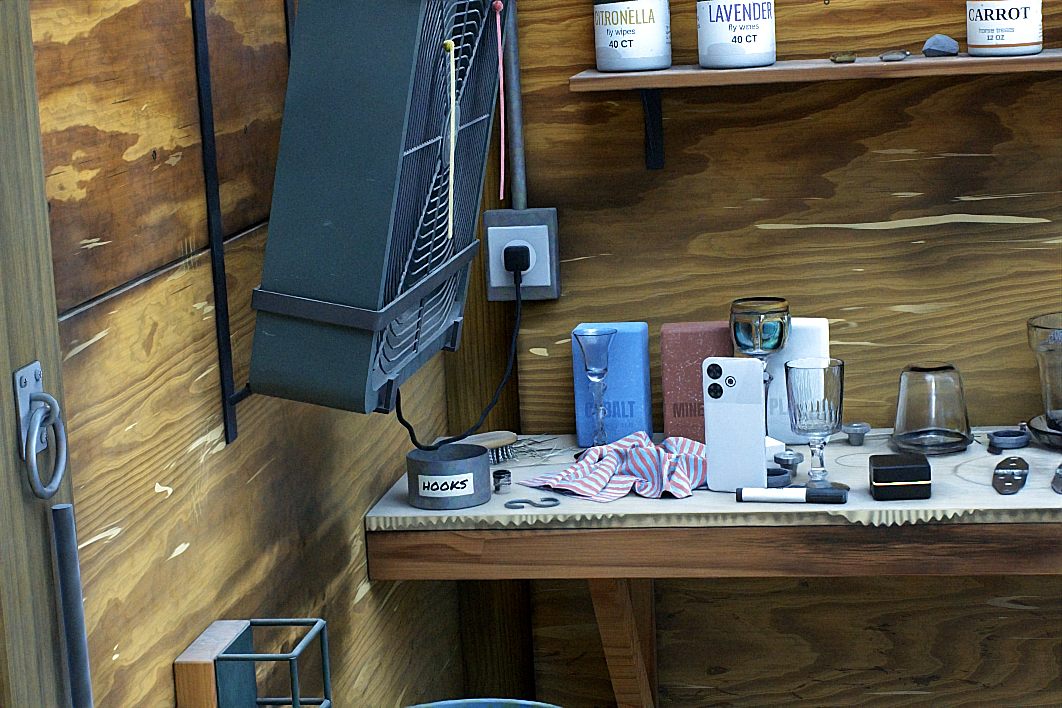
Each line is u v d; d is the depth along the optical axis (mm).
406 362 2449
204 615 2276
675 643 3363
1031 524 2788
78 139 1970
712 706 3371
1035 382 3216
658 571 2871
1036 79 3143
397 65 2190
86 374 1974
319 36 2197
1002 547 2798
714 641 3354
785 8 3179
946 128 3174
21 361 1517
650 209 3258
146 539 2114
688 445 3092
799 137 3207
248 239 2456
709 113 3221
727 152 3226
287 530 2573
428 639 3276
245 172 2451
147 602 2113
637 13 3094
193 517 2250
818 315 3247
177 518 2202
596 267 3284
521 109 3246
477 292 3410
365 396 2257
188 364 2247
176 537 2198
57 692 1564
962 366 3228
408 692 3144
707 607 3346
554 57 3241
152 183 2155
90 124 1999
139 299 2112
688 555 2861
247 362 2441
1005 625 3282
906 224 3205
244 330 2433
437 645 3334
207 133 2310
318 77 2204
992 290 3203
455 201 2575
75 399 1948
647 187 3253
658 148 3237
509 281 3260
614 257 3278
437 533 2907
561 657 3394
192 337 2261
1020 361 3214
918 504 2827
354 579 2867
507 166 3279
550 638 3392
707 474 2942
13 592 1494
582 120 3250
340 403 2267
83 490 1961
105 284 2026
